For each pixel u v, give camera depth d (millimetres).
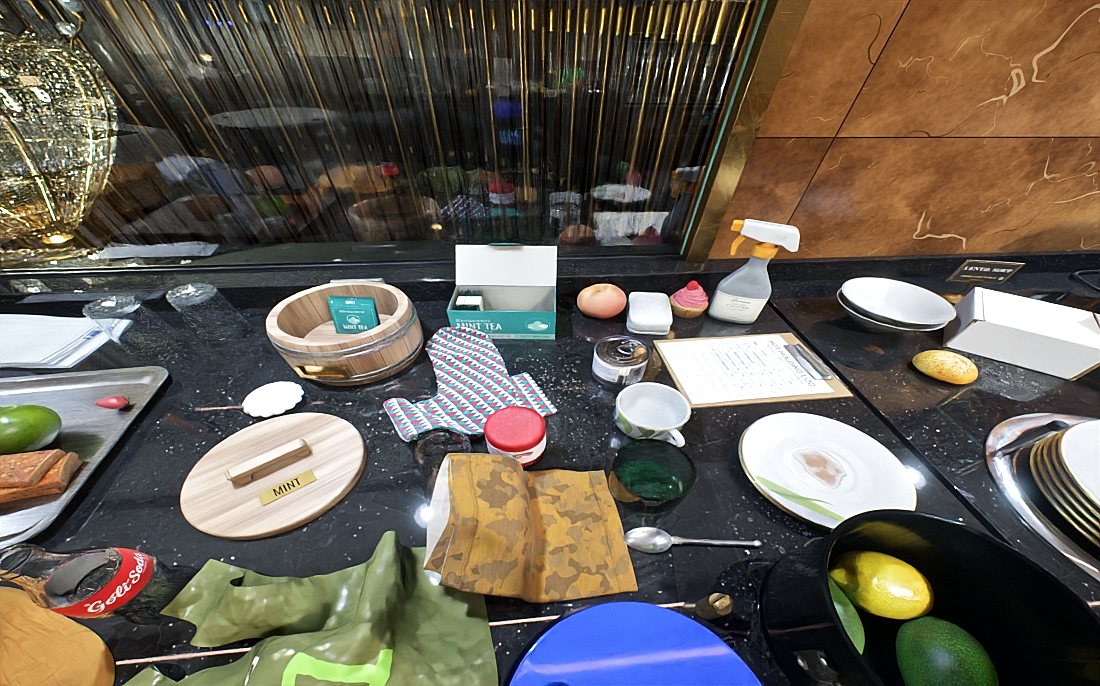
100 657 336
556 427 540
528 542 376
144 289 695
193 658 339
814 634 293
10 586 379
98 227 2883
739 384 604
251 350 653
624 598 381
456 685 315
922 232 836
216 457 477
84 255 787
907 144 682
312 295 624
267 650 310
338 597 375
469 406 557
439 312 747
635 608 169
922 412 573
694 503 458
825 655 282
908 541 359
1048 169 745
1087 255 884
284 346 534
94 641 346
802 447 506
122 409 546
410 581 372
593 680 150
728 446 521
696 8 1120
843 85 600
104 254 792
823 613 284
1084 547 436
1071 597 281
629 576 391
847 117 637
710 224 743
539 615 369
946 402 590
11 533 414
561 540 415
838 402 586
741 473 490
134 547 409
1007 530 440
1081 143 710
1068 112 663
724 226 779
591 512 440
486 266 691
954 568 347
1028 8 545
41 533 418
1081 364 610
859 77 593
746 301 691
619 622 165
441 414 546
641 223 1673
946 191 762
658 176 1499
